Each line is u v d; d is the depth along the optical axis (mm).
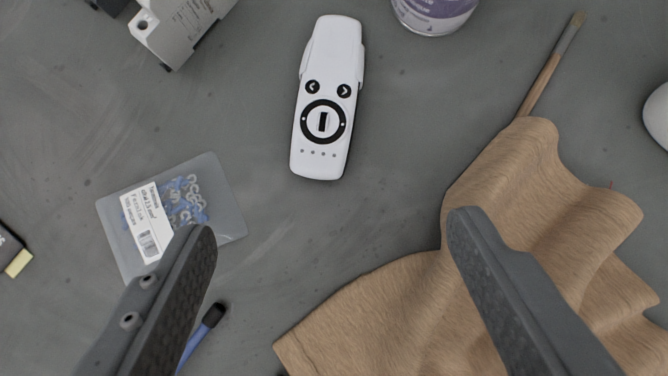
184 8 241
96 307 265
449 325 253
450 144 269
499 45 275
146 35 231
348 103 253
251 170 271
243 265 265
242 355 259
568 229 234
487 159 250
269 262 265
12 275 267
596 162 265
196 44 281
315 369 252
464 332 251
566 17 276
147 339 80
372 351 245
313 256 264
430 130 270
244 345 260
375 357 242
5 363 263
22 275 268
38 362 262
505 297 84
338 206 267
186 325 100
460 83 273
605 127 267
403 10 262
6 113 280
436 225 264
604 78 271
